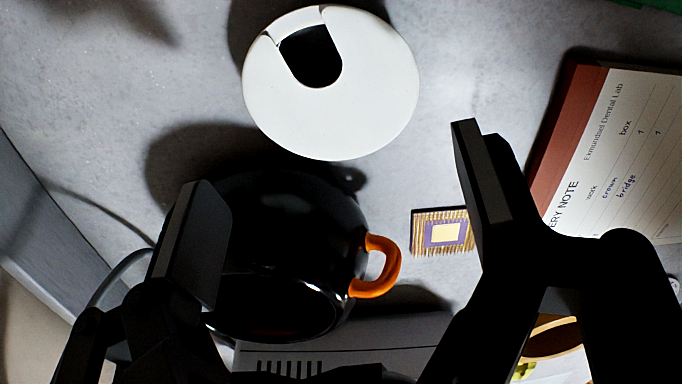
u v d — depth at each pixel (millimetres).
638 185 205
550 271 64
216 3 140
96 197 217
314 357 281
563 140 180
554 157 188
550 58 158
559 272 68
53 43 145
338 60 160
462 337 57
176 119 179
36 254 197
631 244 60
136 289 90
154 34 147
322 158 168
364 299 305
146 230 240
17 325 190
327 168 204
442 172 208
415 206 227
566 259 69
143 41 149
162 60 156
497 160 91
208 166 201
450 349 56
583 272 66
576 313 72
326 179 195
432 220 227
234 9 142
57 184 208
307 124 155
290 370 274
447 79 167
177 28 146
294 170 186
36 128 178
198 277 104
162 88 166
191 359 79
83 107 171
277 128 156
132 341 79
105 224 236
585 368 503
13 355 182
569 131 176
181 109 175
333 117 152
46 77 157
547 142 183
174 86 166
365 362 277
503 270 67
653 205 219
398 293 299
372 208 227
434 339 287
